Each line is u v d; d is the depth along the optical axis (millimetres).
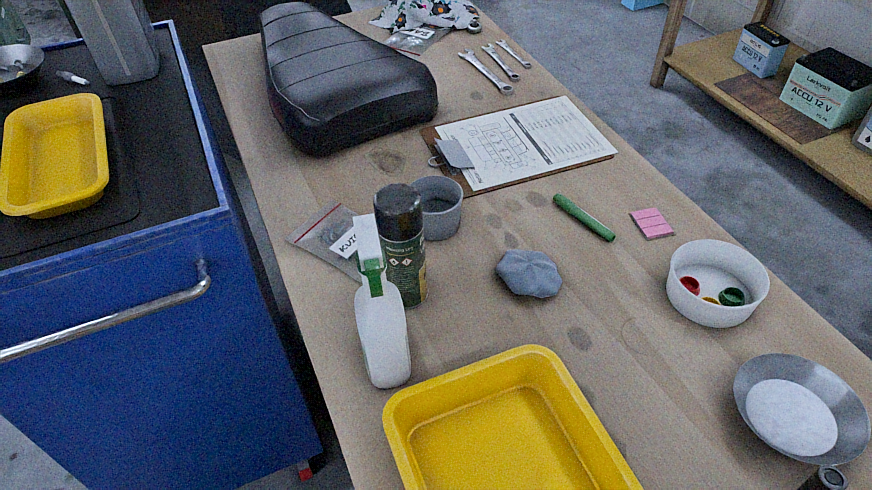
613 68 2926
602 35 3151
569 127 1200
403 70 1185
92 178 964
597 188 1079
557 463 733
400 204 774
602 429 701
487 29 1499
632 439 754
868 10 2387
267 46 1299
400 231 785
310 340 873
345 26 1368
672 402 787
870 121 2118
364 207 1065
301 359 1841
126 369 1032
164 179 961
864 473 718
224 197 915
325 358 851
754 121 2334
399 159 1156
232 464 1369
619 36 3137
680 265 935
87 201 909
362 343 751
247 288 1020
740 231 2149
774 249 2084
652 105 2701
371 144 1191
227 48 1476
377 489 722
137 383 1066
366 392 812
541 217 1033
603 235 983
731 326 863
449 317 893
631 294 911
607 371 822
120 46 1108
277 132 1229
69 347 949
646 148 2491
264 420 1304
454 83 1334
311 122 1098
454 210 963
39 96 1142
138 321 971
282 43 1298
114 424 1114
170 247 899
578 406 723
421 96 1182
